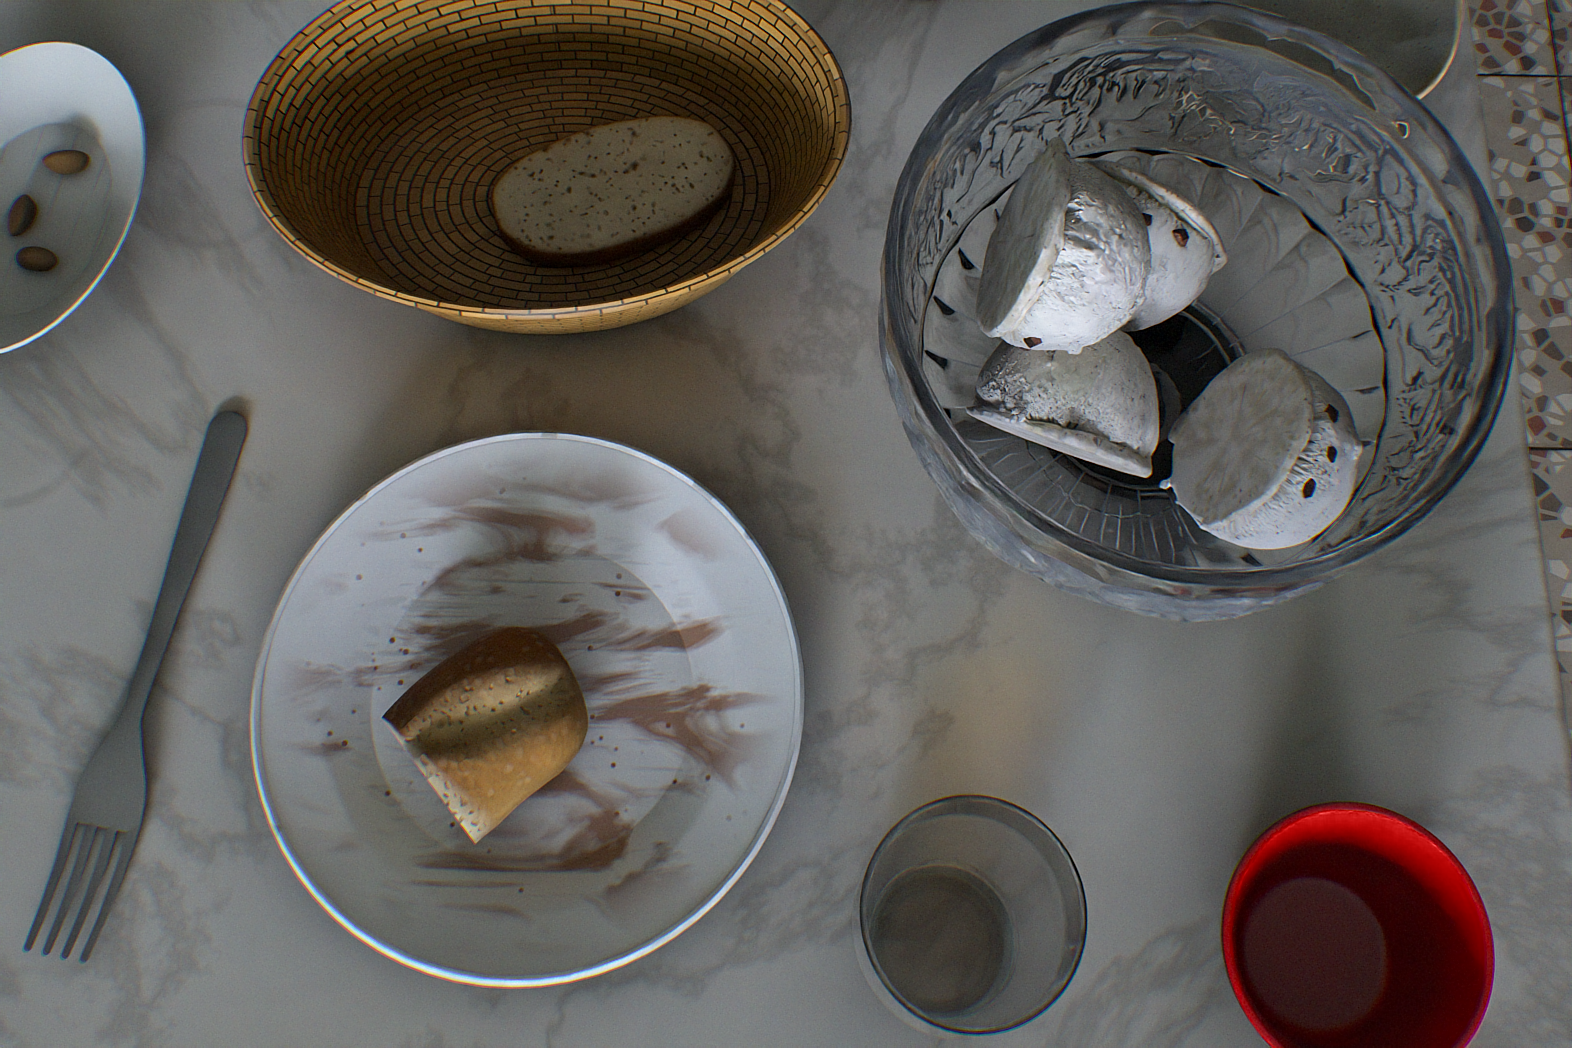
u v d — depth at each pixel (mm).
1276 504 590
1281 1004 649
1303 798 680
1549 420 1530
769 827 652
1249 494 592
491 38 753
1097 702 691
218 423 716
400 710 644
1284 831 621
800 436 724
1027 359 603
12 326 713
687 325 739
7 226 730
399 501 692
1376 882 653
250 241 746
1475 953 611
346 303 738
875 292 747
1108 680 694
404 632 685
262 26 781
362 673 678
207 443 713
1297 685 695
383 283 675
